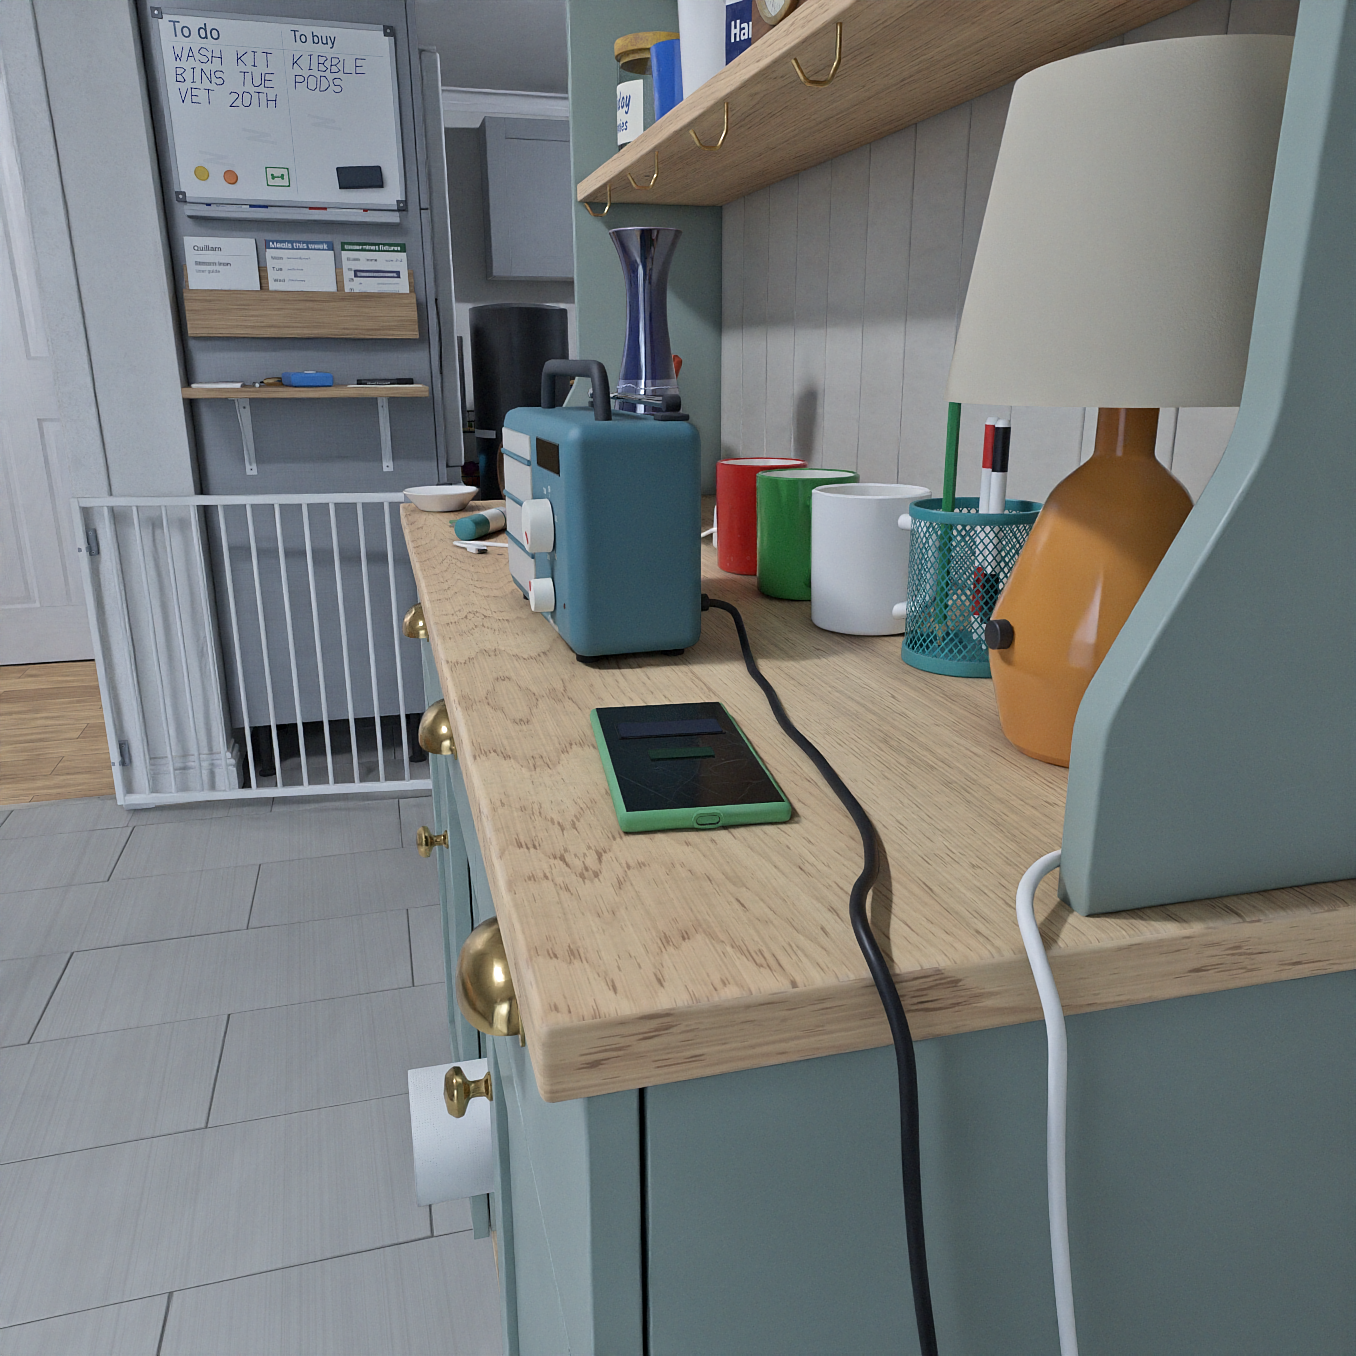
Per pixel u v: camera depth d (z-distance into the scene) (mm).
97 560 2609
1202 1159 428
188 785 2801
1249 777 389
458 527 1176
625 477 668
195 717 2778
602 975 352
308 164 2602
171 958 2093
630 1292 376
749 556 980
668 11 1390
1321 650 382
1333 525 369
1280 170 346
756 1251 384
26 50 2325
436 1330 1295
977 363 485
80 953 2116
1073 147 443
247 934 2176
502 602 887
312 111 2577
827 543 768
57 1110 1677
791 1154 377
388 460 2819
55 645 4087
